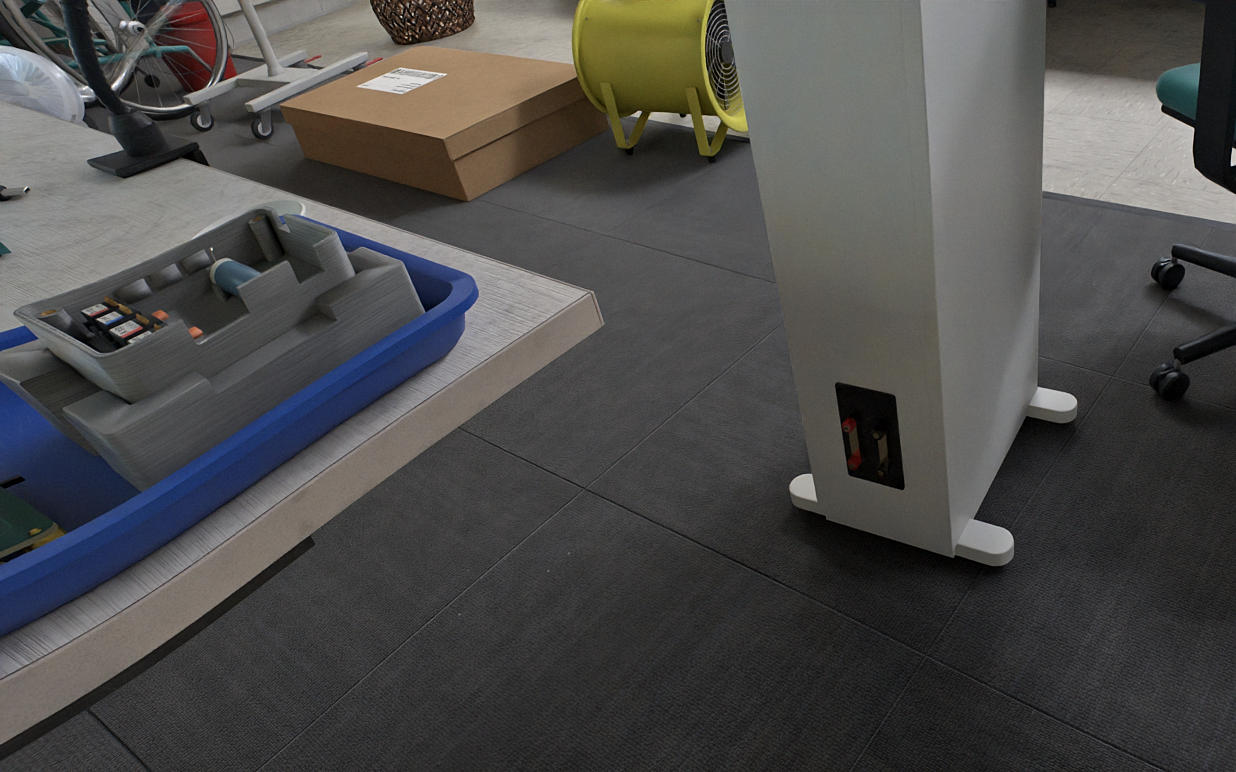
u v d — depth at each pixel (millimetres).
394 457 300
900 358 992
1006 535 1162
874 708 1028
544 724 1053
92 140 593
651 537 1279
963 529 1173
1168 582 1128
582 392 1577
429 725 1064
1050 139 2242
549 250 2026
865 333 994
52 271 425
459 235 2136
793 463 1373
